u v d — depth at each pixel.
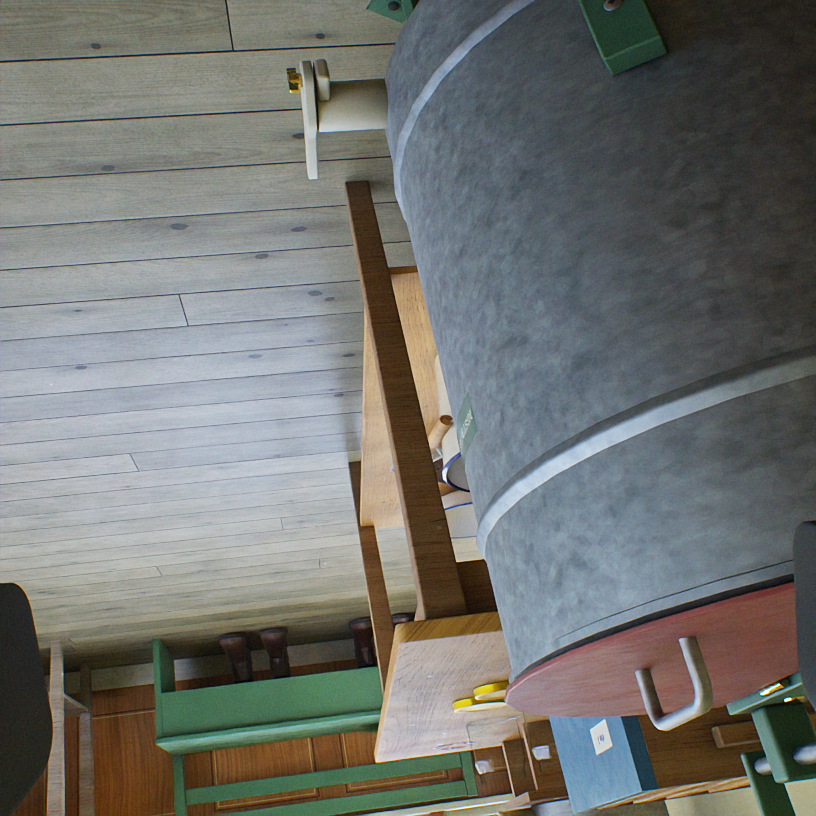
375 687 3.731
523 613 0.515
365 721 3.753
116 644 3.789
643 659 0.489
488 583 1.149
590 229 0.513
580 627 0.465
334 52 1.234
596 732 1.210
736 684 0.629
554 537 0.489
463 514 2.332
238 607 3.545
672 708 0.703
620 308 0.486
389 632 2.221
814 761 0.669
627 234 0.498
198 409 2.076
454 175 0.617
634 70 0.536
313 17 1.179
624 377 0.473
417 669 1.209
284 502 2.645
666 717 0.484
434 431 1.520
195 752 3.971
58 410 1.995
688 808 2.016
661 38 0.513
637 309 0.480
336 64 1.252
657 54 0.523
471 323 0.583
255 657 4.191
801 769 0.685
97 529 2.637
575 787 1.395
